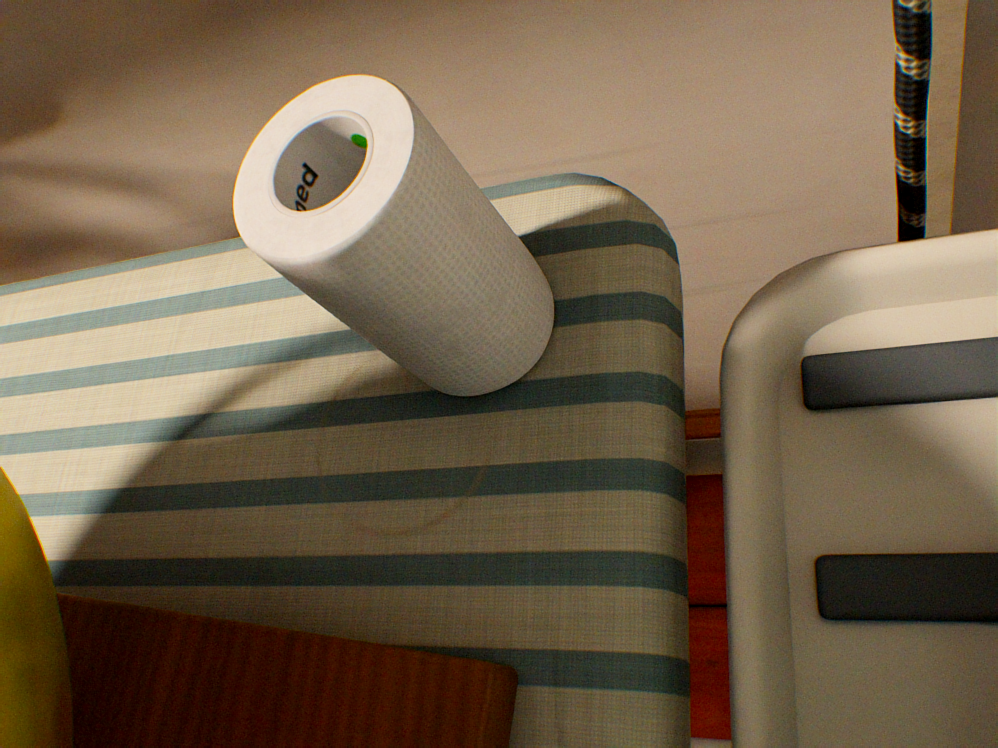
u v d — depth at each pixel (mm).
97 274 313
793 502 199
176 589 243
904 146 213
